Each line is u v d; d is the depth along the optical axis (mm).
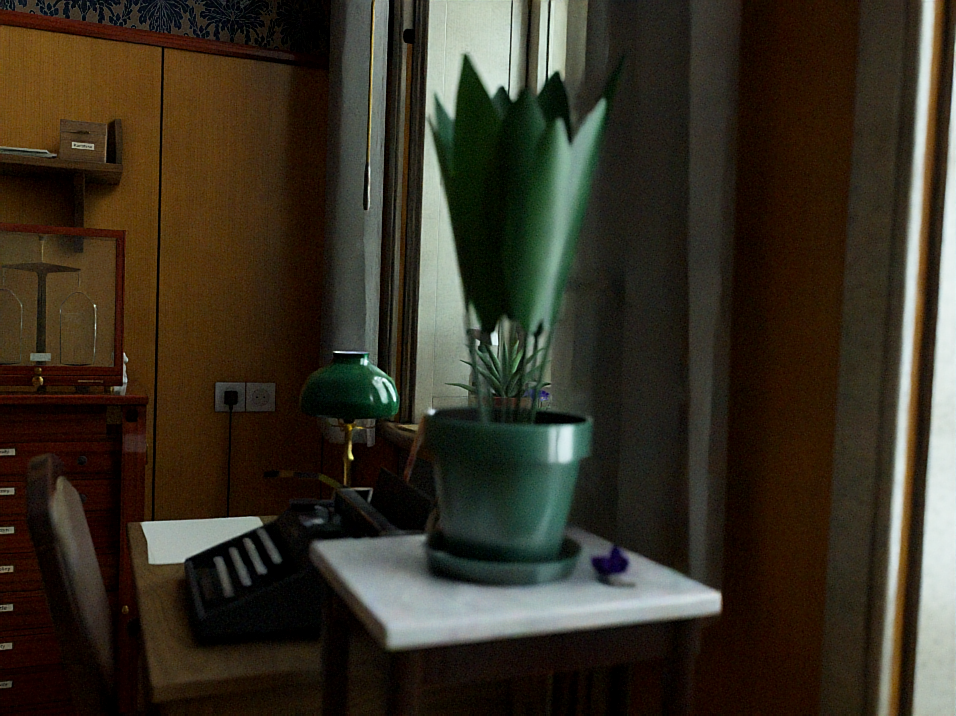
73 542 1144
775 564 1099
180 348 2622
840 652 976
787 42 1095
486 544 905
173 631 1190
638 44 1100
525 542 905
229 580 1267
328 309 2500
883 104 935
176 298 2610
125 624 2172
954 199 914
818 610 1033
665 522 1133
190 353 2633
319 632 1207
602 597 871
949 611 947
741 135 1170
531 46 2484
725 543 1186
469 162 885
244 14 2650
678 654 907
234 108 2638
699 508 1000
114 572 2174
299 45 2715
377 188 2387
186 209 2605
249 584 1219
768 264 1119
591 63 1191
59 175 2376
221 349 2666
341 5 2417
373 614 804
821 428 1034
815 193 1048
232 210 2653
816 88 1050
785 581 1083
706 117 1008
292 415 2756
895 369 923
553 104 1036
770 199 1118
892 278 928
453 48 2402
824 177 1036
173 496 2640
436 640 788
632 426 1184
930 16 905
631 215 1155
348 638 1016
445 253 2428
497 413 1042
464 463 897
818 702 1031
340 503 1364
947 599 944
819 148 1044
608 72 1152
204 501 2674
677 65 1101
